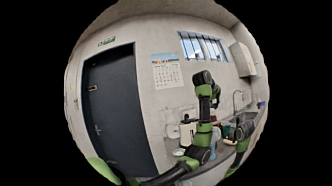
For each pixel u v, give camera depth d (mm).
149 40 955
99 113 982
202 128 329
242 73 1034
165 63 956
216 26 1200
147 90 908
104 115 995
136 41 930
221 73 1070
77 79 753
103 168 88
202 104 354
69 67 679
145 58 931
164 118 903
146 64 927
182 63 988
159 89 924
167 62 960
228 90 1070
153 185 151
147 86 911
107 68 1049
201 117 348
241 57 953
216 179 341
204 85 355
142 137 1054
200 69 1018
